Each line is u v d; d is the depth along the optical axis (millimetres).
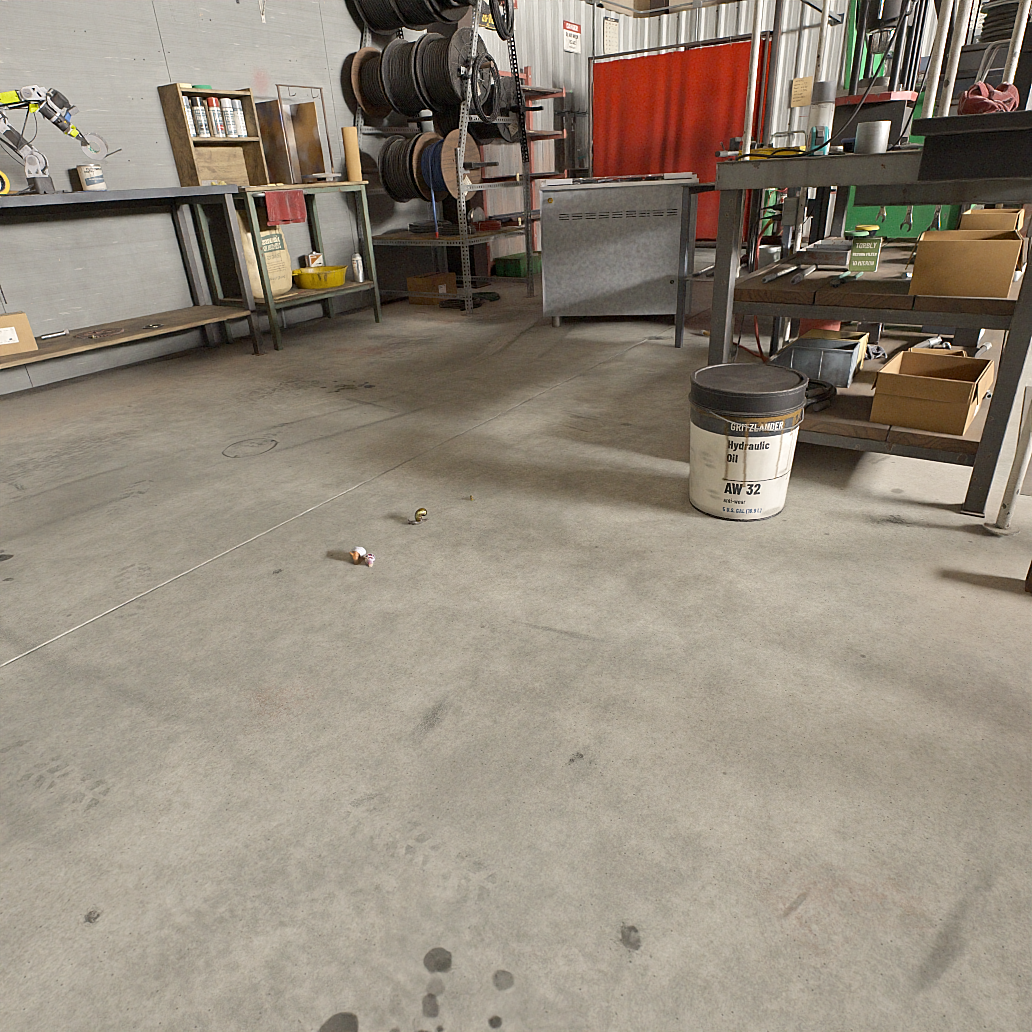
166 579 1801
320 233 4870
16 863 1053
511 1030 814
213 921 954
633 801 1098
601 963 878
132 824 1108
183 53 3945
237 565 1848
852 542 1793
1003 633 1428
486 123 4541
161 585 1779
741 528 1891
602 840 1038
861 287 1968
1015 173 1539
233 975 887
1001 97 1419
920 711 1242
